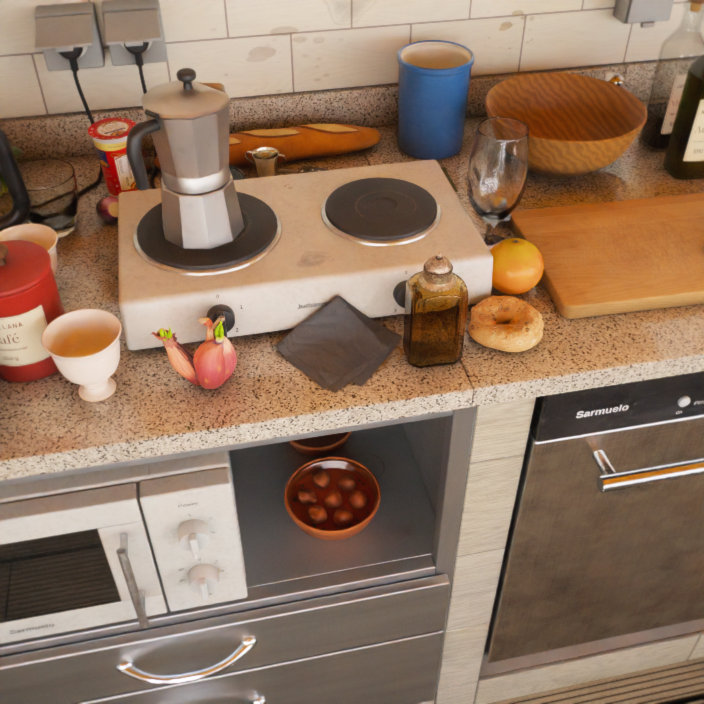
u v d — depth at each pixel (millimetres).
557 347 1015
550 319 1056
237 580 1150
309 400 946
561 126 1400
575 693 1615
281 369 985
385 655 1343
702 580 1433
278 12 1303
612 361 996
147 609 1150
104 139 1188
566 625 1435
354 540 1276
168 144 936
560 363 993
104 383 945
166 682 1179
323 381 965
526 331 992
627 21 1385
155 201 1127
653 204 1222
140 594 1113
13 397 949
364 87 1414
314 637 1259
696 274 1091
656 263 1110
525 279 1049
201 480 1020
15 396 950
